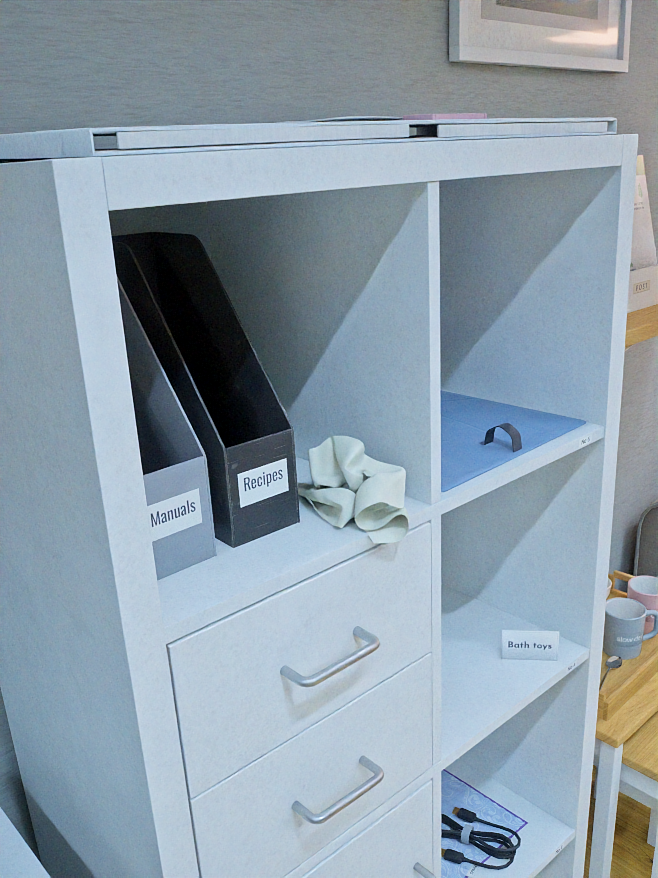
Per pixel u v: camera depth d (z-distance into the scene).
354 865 0.936
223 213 1.031
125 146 0.583
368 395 0.916
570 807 1.332
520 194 1.107
